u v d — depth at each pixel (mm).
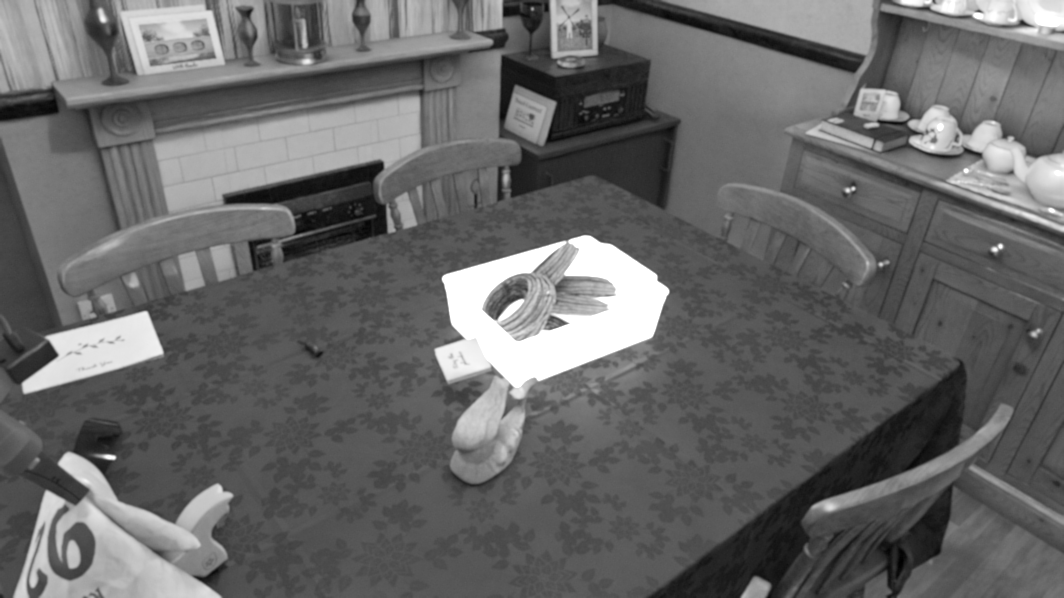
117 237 1546
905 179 2113
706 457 1233
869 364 1476
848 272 1732
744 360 1464
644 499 1149
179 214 1626
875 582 1952
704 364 1446
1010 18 2121
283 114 2234
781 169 2954
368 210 2503
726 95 3051
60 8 1790
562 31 2967
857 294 2342
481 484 1156
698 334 1530
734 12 2909
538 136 2876
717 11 2967
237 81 1971
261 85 2127
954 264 2077
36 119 1857
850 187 2239
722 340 1517
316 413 1270
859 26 2552
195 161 2132
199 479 1133
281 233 1749
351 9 2237
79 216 2016
